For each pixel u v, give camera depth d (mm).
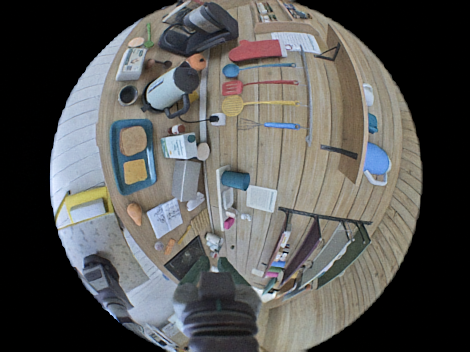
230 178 560
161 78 233
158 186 473
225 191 614
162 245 466
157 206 472
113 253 226
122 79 145
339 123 324
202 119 619
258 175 597
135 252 817
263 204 637
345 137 310
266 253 771
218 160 683
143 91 266
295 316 585
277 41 222
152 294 828
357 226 342
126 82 182
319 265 469
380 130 189
